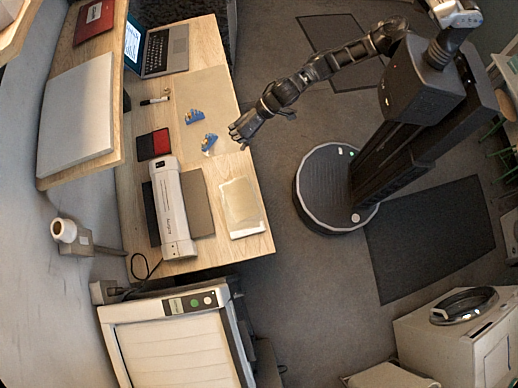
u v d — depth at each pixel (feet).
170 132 3.564
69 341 1.531
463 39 1.409
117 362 1.880
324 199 5.041
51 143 1.674
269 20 7.258
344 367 4.921
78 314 1.801
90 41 2.027
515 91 4.144
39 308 1.341
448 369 3.048
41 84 1.818
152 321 2.104
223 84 3.768
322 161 5.232
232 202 3.224
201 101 3.690
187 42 3.935
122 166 3.429
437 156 2.676
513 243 5.510
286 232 5.682
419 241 5.644
